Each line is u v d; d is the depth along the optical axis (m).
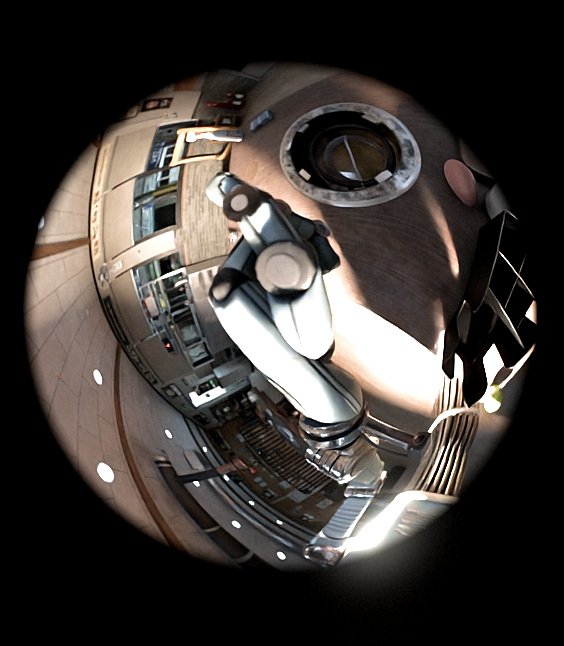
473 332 0.074
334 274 0.338
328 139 0.192
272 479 3.105
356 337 1.169
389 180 0.126
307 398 0.077
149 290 1.731
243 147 0.324
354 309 1.104
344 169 0.248
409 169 0.071
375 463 0.105
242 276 0.067
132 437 0.620
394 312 0.247
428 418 0.571
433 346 0.177
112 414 0.515
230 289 0.065
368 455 0.083
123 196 0.583
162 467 0.549
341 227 0.271
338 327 1.296
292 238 0.059
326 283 0.367
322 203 0.274
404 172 0.086
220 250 2.400
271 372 0.076
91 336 0.667
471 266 0.059
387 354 0.956
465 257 0.067
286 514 1.356
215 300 0.073
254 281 0.067
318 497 2.111
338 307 1.225
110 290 1.177
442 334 0.155
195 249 2.099
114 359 1.217
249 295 0.065
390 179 0.123
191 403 3.615
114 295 1.294
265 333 0.066
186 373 3.035
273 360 0.070
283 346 0.068
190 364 2.964
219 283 0.064
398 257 0.201
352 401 0.079
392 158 0.093
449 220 0.068
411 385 0.785
